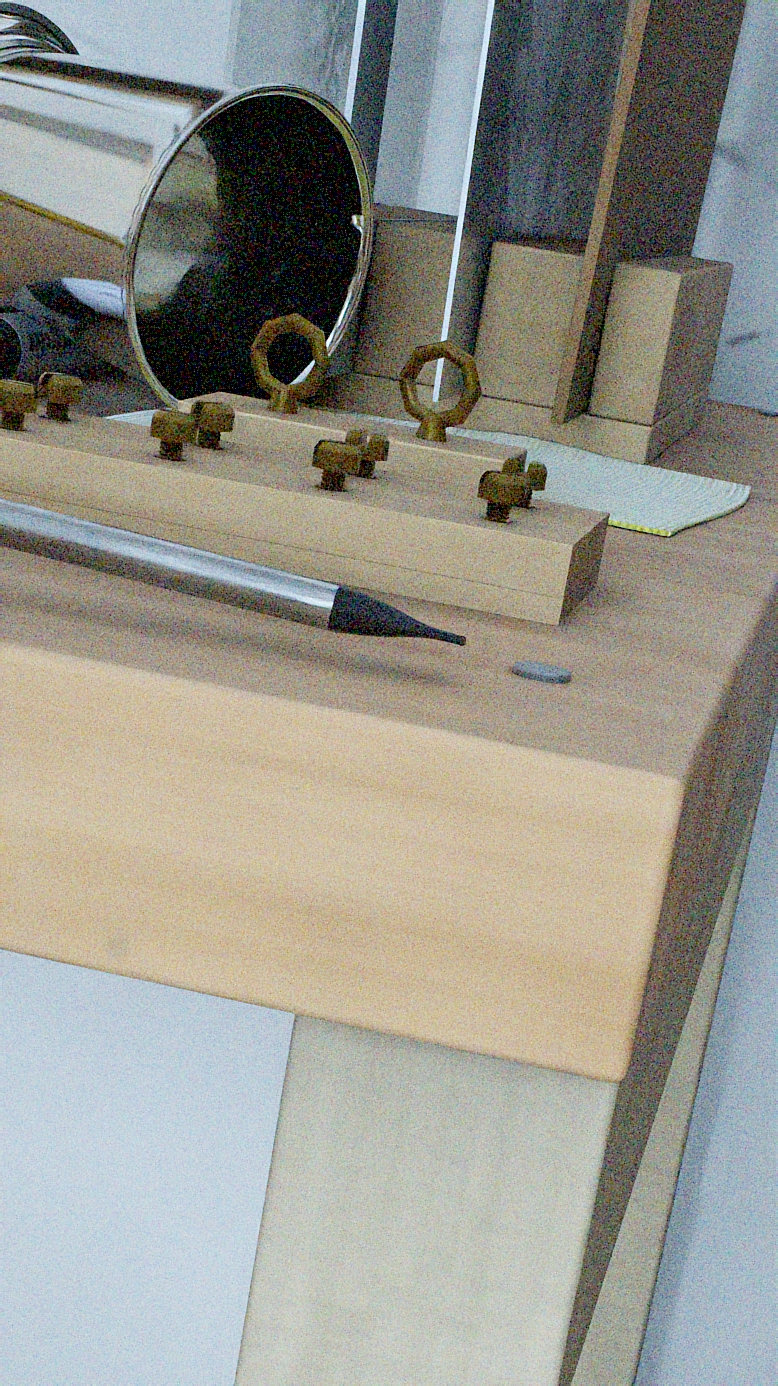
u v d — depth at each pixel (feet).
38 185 1.875
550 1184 1.205
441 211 3.018
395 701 1.110
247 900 1.101
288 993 1.109
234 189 2.008
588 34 2.477
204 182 2.025
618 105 1.964
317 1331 1.248
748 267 2.968
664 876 1.067
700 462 2.281
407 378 1.647
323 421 1.650
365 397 2.178
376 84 2.069
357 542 1.367
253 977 1.110
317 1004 1.107
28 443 1.388
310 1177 1.228
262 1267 1.245
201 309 2.024
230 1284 3.424
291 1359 1.254
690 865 1.269
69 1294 3.474
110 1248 3.445
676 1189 3.270
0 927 1.127
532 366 2.145
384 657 1.200
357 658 1.187
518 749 1.065
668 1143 3.064
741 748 1.677
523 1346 1.229
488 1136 1.205
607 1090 1.189
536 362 2.143
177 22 3.021
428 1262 1.227
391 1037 1.202
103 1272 3.456
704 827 1.342
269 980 1.109
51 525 1.183
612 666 1.271
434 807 1.075
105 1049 3.373
